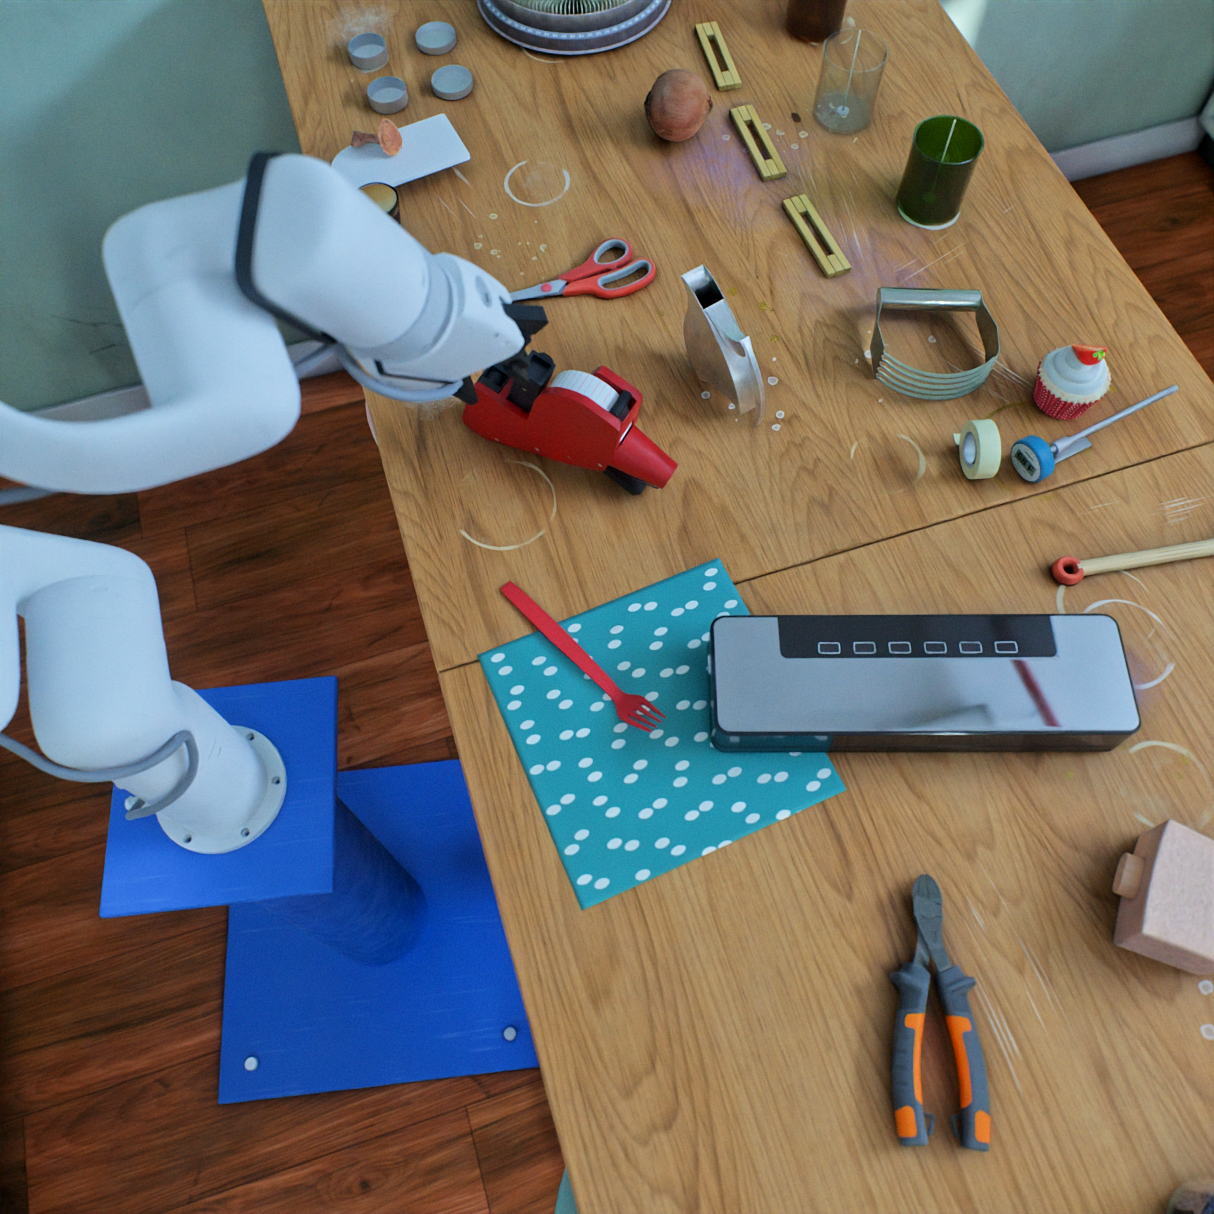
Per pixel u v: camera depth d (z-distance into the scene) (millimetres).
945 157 1160
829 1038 793
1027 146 1214
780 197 1183
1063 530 986
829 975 813
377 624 1944
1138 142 2375
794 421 1046
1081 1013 798
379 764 1823
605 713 911
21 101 1532
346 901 1288
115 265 552
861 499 1004
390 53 1302
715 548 983
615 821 869
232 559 2010
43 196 1671
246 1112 1583
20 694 1892
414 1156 1554
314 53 1304
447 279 658
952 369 1072
